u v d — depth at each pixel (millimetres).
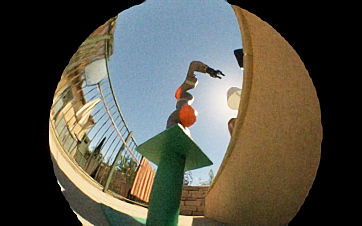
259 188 206
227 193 521
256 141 284
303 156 52
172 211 261
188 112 682
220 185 740
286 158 115
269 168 183
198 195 2223
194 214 1787
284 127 132
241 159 409
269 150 199
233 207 361
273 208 90
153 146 450
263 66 158
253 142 307
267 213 102
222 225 338
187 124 708
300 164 57
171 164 406
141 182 1646
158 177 364
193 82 879
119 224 103
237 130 440
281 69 84
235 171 465
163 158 436
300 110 63
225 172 655
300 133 70
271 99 175
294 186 53
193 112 696
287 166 105
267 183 172
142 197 1546
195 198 2157
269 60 114
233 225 265
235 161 486
